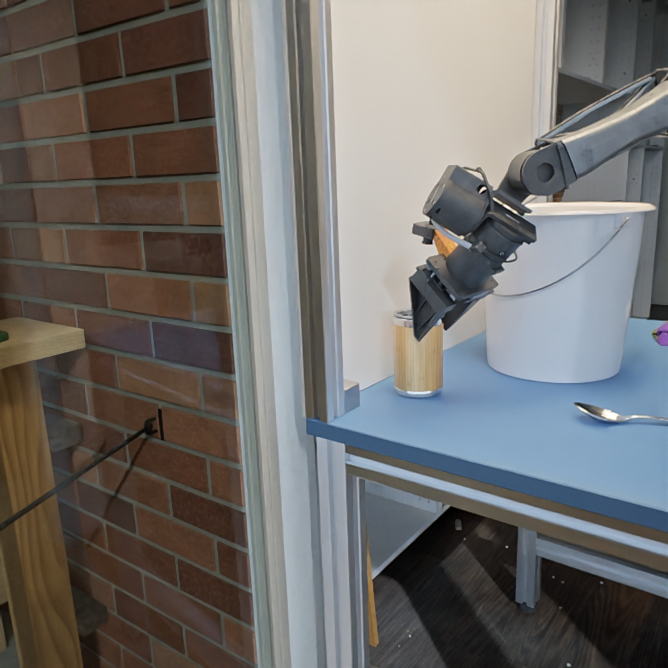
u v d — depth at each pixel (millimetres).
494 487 729
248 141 820
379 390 979
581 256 915
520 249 946
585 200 3607
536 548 1597
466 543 1971
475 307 1278
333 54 835
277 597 982
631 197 3809
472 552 1922
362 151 911
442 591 1747
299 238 815
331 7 820
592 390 945
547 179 793
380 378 1022
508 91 1282
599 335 958
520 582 1642
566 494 666
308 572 1026
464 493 765
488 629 1595
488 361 1080
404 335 919
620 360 1012
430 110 1048
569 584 1757
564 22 2382
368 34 890
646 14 3562
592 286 930
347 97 869
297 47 757
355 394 902
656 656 1487
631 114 772
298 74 764
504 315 1000
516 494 714
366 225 941
